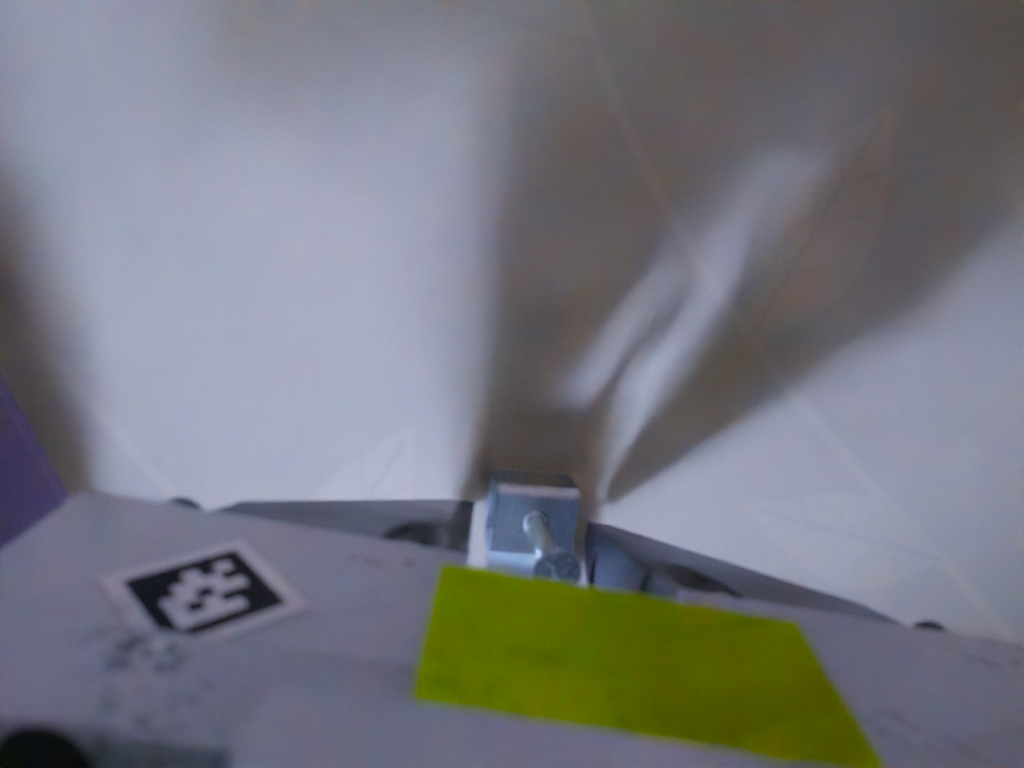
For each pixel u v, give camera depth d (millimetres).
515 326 141
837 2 139
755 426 150
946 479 158
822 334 149
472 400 142
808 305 148
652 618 51
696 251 143
